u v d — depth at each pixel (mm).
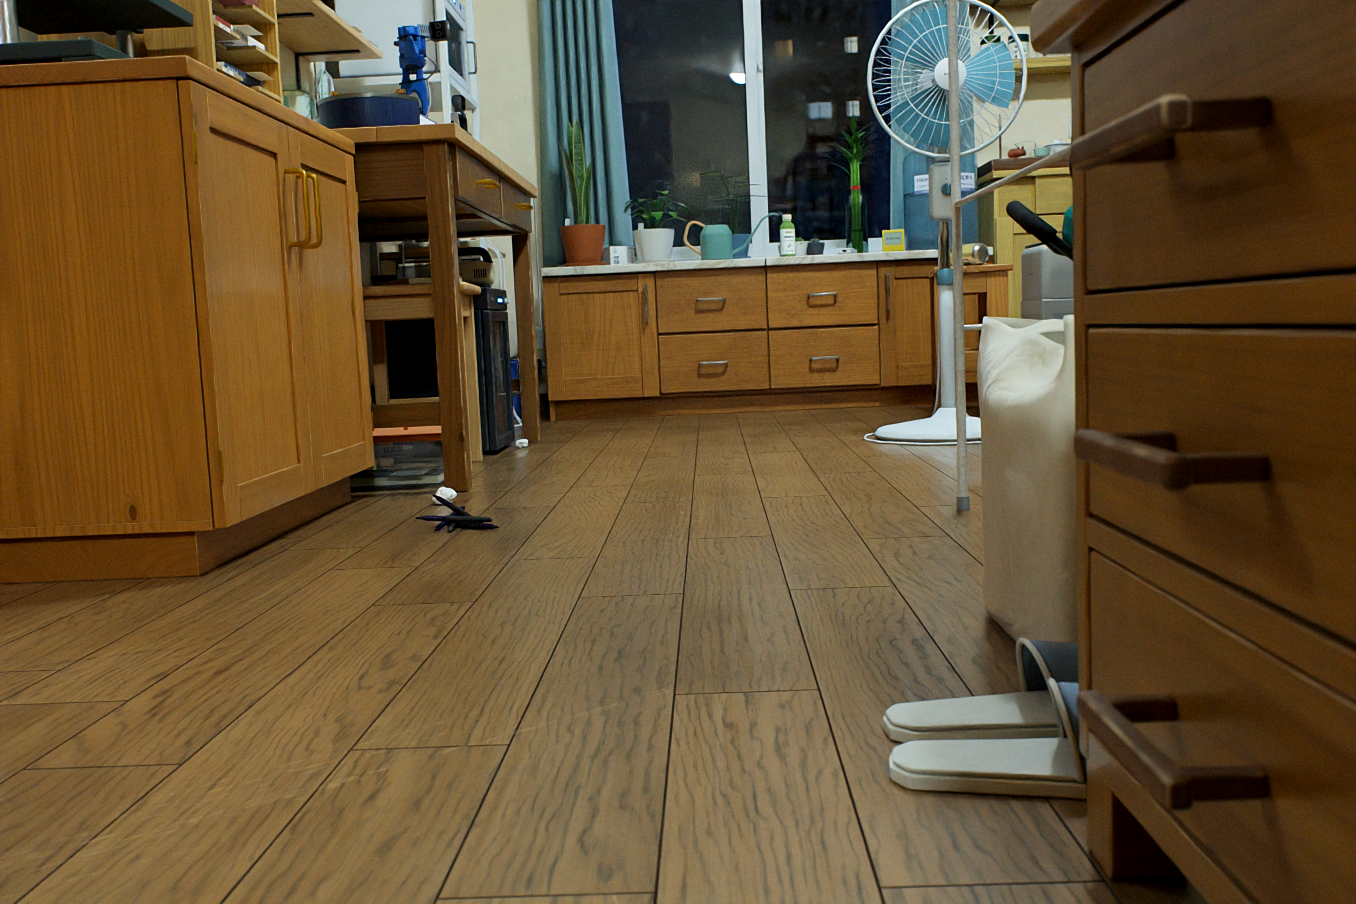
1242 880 514
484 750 975
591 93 4747
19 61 1701
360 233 3503
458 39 4075
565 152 4521
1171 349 569
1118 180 631
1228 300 502
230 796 901
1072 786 824
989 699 996
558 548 1865
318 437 2176
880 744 948
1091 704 579
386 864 772
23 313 1730
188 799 899
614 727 1017
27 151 1707
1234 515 507
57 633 1451
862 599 1437
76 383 1737
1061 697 840
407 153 2529
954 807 821
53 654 1350
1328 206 420
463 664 1233
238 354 1838
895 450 3008
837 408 4494
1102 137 524
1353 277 404
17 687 1223
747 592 1502
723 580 1579
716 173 4558
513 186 3299
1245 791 486
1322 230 425
